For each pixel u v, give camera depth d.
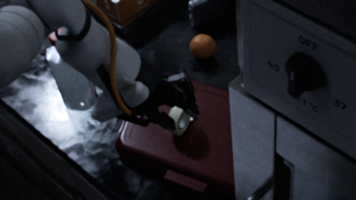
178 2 1.422
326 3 0.463
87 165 1.161
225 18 1.373
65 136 1.209
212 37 1.340
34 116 1.249
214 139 1.134
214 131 1.146
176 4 1.418
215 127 1.152
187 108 1.020
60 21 0.804
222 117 1.167
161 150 1.125
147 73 0.939
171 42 1.343
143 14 1.377
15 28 0.709
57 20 0.802
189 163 1.101
